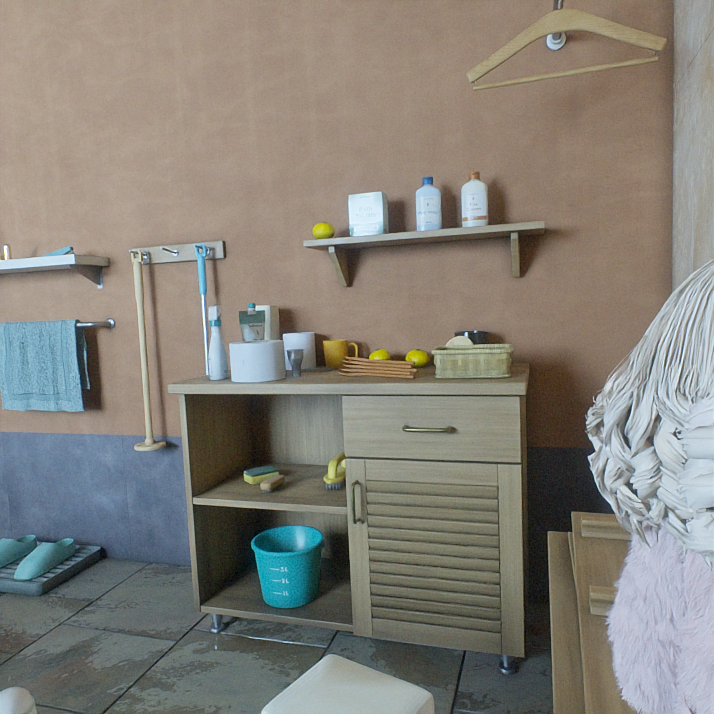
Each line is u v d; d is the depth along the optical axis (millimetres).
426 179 1707
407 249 1849
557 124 1683
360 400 1494
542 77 1367
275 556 1655
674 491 241
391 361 1563
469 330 1817
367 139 1851
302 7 1869
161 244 2112
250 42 1933
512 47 1379
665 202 1622
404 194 1834
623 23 1607
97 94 2127
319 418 1981
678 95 1532
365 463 1508
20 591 2042
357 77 1840
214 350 1679
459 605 1467
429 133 1792
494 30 1707
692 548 239
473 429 1416
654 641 306
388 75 1811
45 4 2154
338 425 1963
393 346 1895
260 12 1912
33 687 1528
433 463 1454
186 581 2093
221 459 1860
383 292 1886
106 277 2198
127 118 2101
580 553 1079
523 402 1536
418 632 1512
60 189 2219
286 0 1882
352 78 1845
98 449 2291
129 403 2225
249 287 2026
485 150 1748
